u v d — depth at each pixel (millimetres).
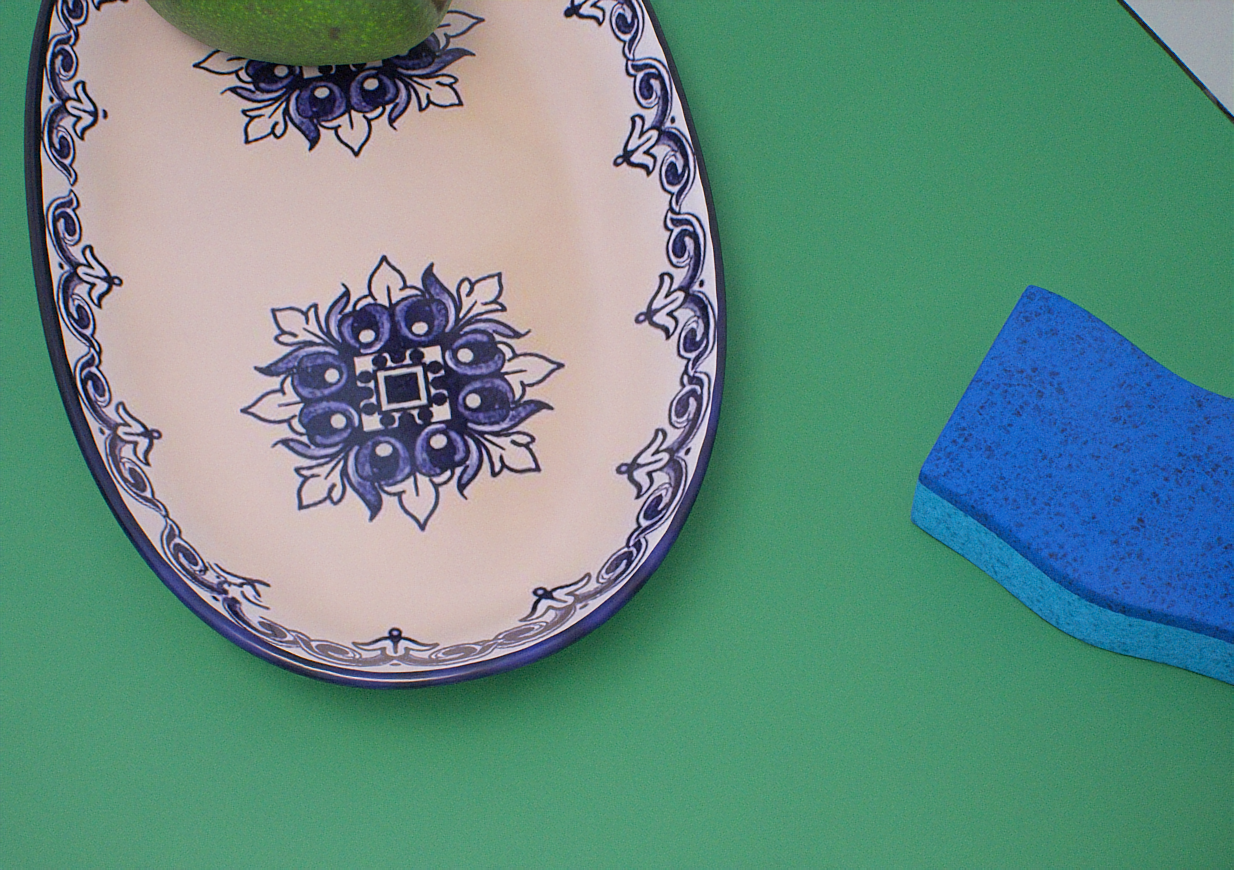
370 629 590
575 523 607
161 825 576
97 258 640
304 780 582
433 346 635
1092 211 669
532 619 585
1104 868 571
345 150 667
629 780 583
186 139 669
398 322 638
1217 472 595
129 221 653
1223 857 572
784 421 634
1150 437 600
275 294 643
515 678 596
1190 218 668
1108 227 666
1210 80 688
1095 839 575
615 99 667
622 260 646
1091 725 590
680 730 589
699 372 611
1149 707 592
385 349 634
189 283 645
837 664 599
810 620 605
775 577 611
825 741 588
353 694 594
